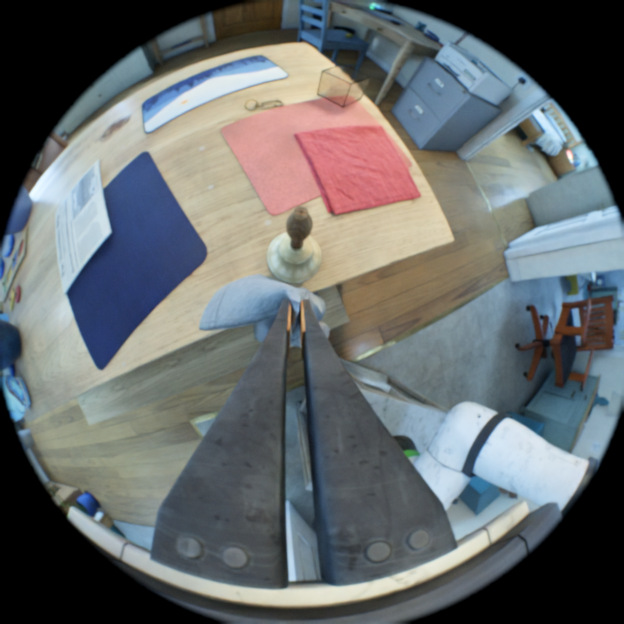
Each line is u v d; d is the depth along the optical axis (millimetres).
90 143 233
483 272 1257
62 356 253
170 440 990
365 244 340
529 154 1514
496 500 851
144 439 961
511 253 1212
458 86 537
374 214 341
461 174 1238
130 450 938
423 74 652
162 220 291
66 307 256
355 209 334
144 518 913
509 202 1335
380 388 974
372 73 1139
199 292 306
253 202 314
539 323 1207
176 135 286
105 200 265
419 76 690
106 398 538
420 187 355
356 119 333
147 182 281
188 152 293
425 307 1183
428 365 1194
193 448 1012
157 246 291
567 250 687
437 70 547
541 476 122
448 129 907
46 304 239
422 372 1189
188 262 301
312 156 314
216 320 153
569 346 829
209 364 603
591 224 438
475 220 1249
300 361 1091
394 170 339
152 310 293
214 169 303
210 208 305
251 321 140
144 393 568
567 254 697
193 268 302
